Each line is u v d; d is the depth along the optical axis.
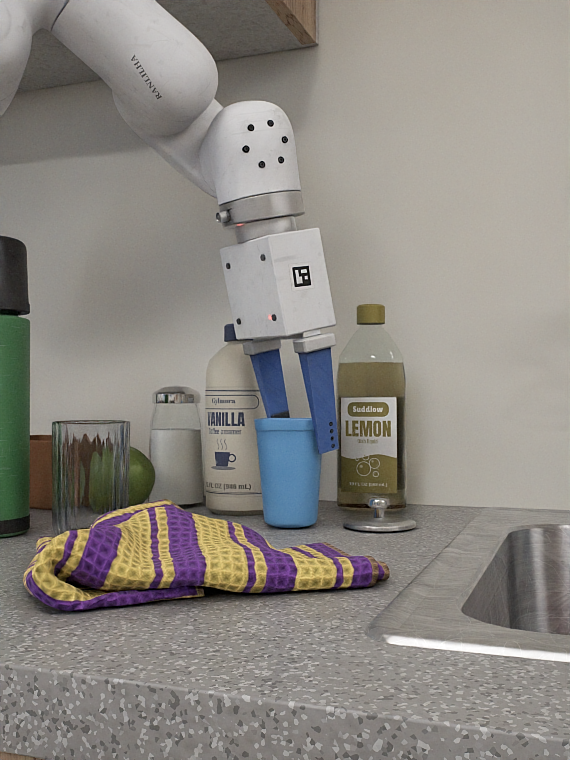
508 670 0.366
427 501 0.934
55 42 0.974
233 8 0.891
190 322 1.043
